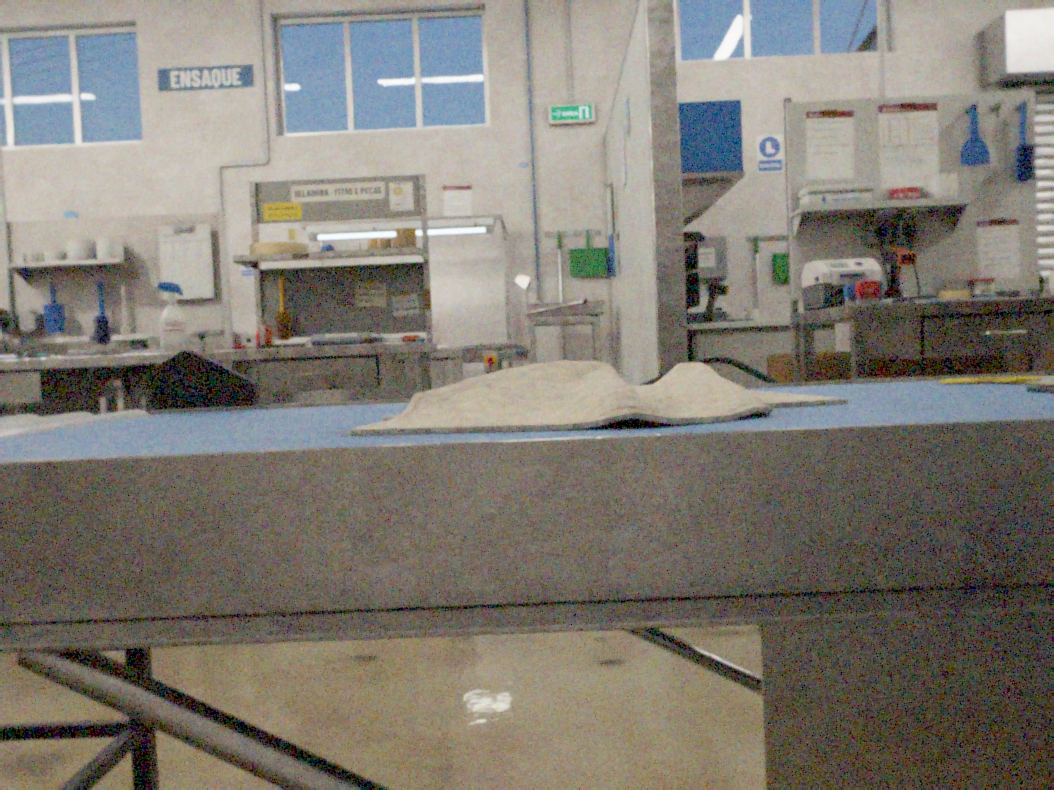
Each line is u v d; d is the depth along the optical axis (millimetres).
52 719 1965
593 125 6288
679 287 3638
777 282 6310
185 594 460
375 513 457
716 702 1902
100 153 6350
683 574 456
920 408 595
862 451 452
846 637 455
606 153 6244
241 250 6360
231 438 592
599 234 6313
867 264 2817
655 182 3623
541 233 6323
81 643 425
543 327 6348
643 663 2157
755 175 6284
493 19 6271
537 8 6264
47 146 6461
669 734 1754
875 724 457
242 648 2404
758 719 1806
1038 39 5866
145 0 6304
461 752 1714
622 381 604
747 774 1577
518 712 1894
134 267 3709
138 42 6316
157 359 3149
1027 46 5869
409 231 3488
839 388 892
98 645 425
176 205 6355
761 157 6276
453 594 458
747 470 453
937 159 3048
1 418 1058
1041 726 456
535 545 456
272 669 2228
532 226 6322
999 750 456
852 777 458
